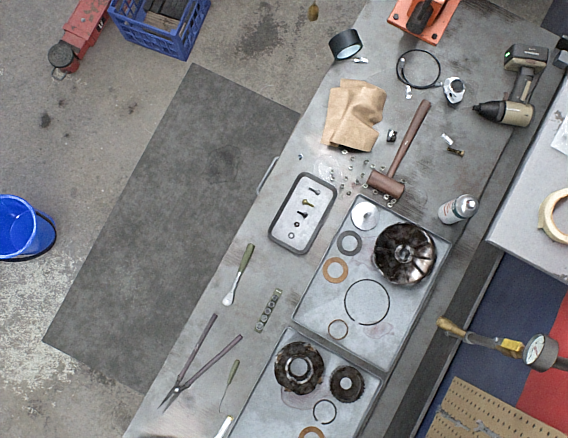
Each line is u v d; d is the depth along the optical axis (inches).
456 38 68.03
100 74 102.56
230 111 101.31
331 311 63.21
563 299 42.70
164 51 101.87
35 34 103.61
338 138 63.76
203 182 99.43
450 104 66.84
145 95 102.03
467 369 53.34
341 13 104.44
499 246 39.42
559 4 97.92
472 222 66.62
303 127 66.37
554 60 69.15
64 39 98.66
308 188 64.84
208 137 100.65
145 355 95.15
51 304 96.63
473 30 68.18
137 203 98.86
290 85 102.41
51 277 97.29
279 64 102.97
